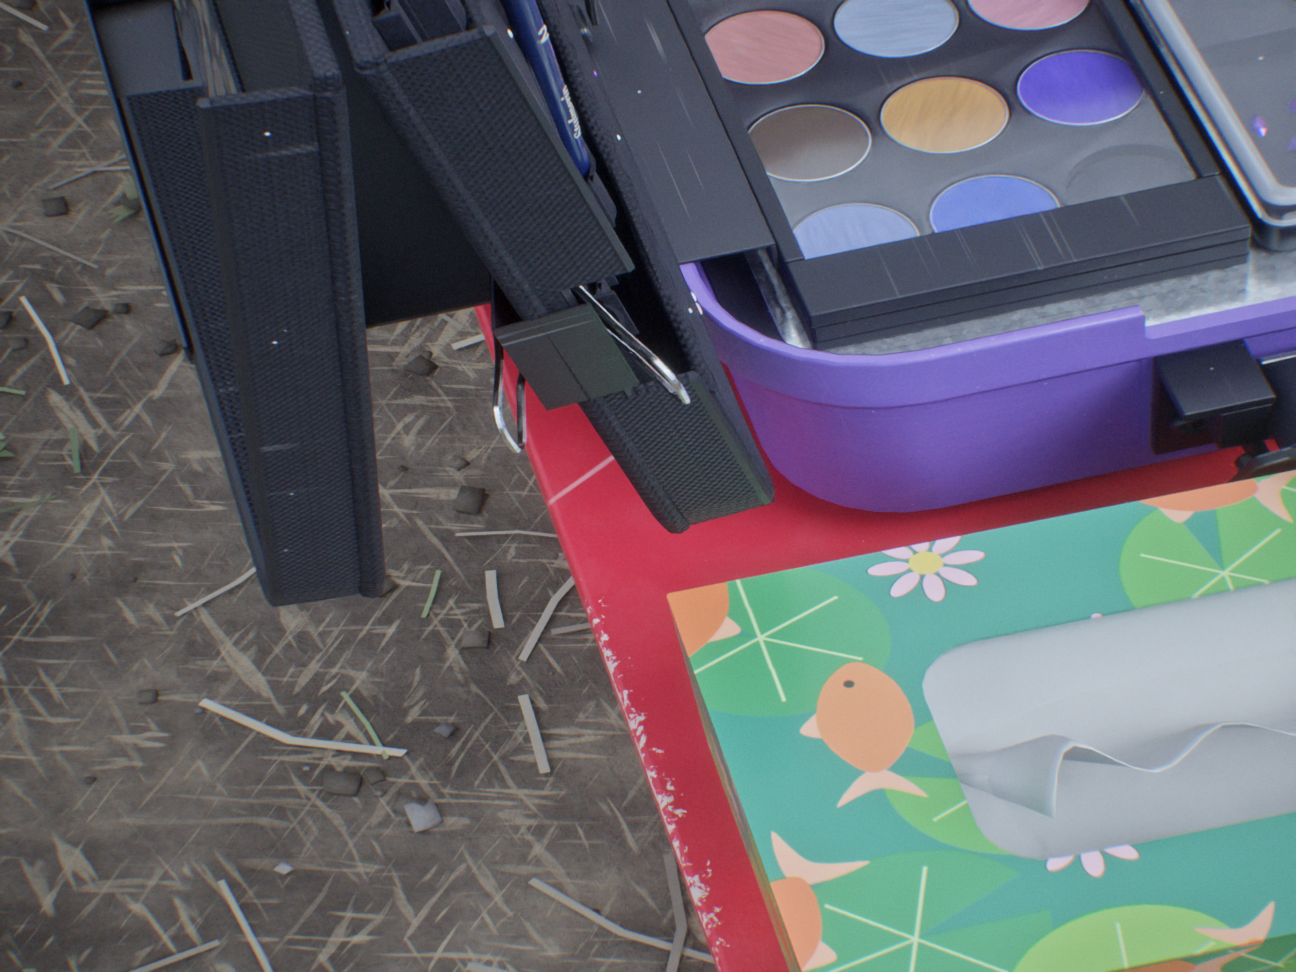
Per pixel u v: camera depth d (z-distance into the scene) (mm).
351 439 581
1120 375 715
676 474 618
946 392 691
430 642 1613
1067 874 624
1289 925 614
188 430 1706
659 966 1495
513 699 1589
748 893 716
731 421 616
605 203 629
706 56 739
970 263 696
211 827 1561
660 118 722
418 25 521
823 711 651
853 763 643
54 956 1526
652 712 746
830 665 657
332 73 490
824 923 622
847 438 724
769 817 637
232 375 684
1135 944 614
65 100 1857
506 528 1651
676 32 737
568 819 1546
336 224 522
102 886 1546
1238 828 627
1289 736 663
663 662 754
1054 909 620
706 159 714
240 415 677
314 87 493
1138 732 661
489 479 1670
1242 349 708
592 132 647
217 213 515
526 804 1553
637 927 1509
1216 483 771
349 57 742
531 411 801
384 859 1542
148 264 1778
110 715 1604
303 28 496
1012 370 688
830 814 636
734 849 723
